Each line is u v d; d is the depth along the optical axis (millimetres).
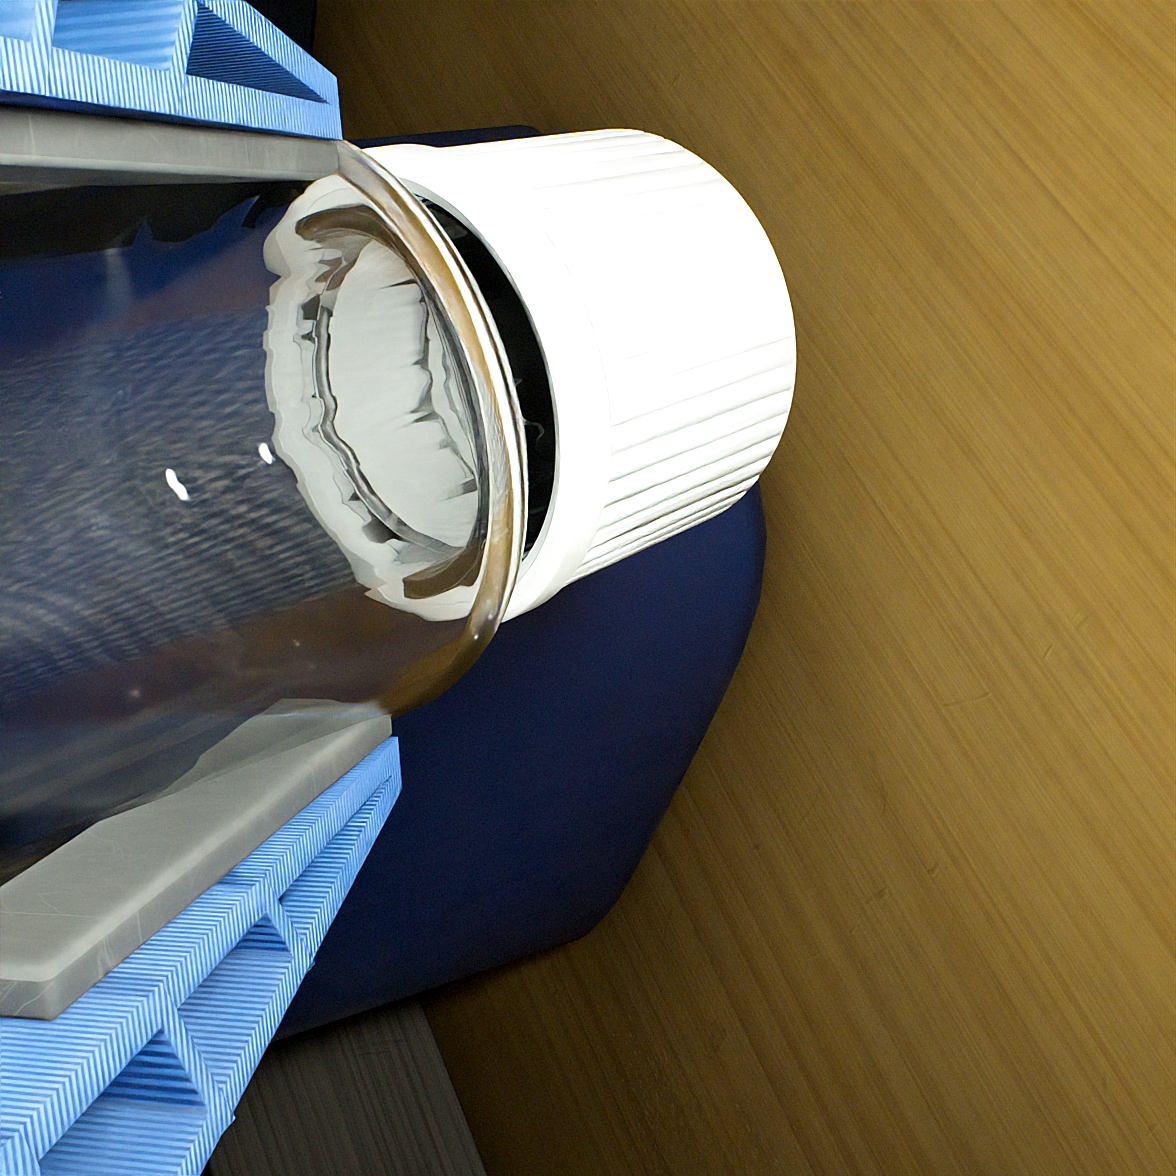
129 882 61
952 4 212
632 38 292
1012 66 205
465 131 312
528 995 462
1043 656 223
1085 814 222
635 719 290
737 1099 346
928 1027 270
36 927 58
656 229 93
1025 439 217
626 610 265
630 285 89
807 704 284
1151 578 201
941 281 226
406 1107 550
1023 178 207
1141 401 196
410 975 348
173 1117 61
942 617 243
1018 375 216
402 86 403
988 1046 255
